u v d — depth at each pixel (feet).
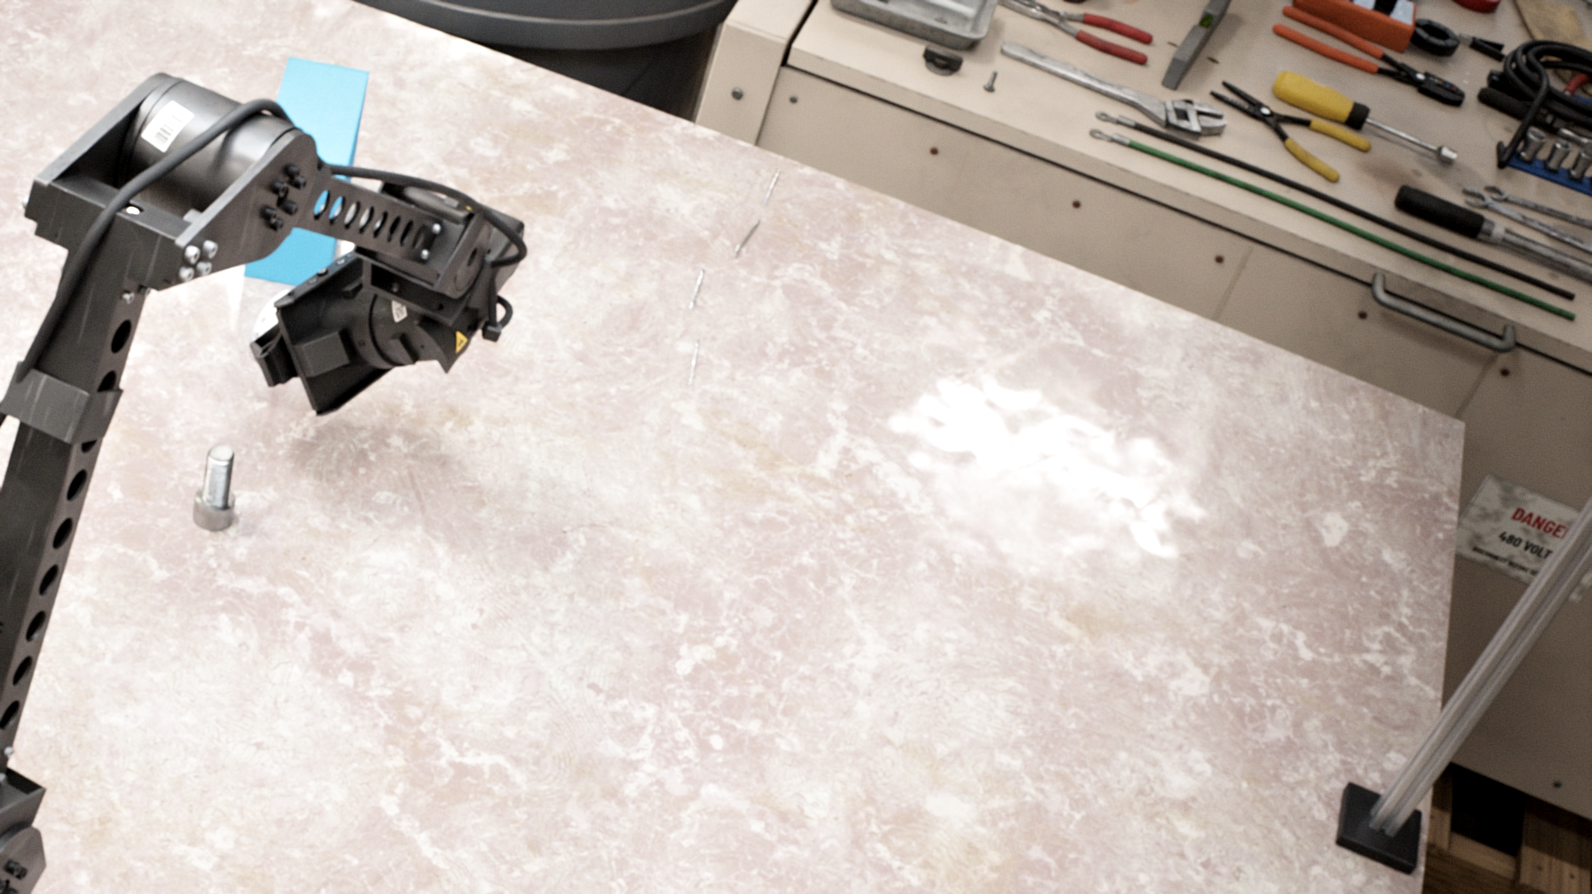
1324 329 7.210
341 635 5.139
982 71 7.452
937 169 7.437
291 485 5.466
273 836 4.705
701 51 9.397
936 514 5.743
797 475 5.769
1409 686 5.553
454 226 4.653
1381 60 8.023
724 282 6.316
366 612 5.201
